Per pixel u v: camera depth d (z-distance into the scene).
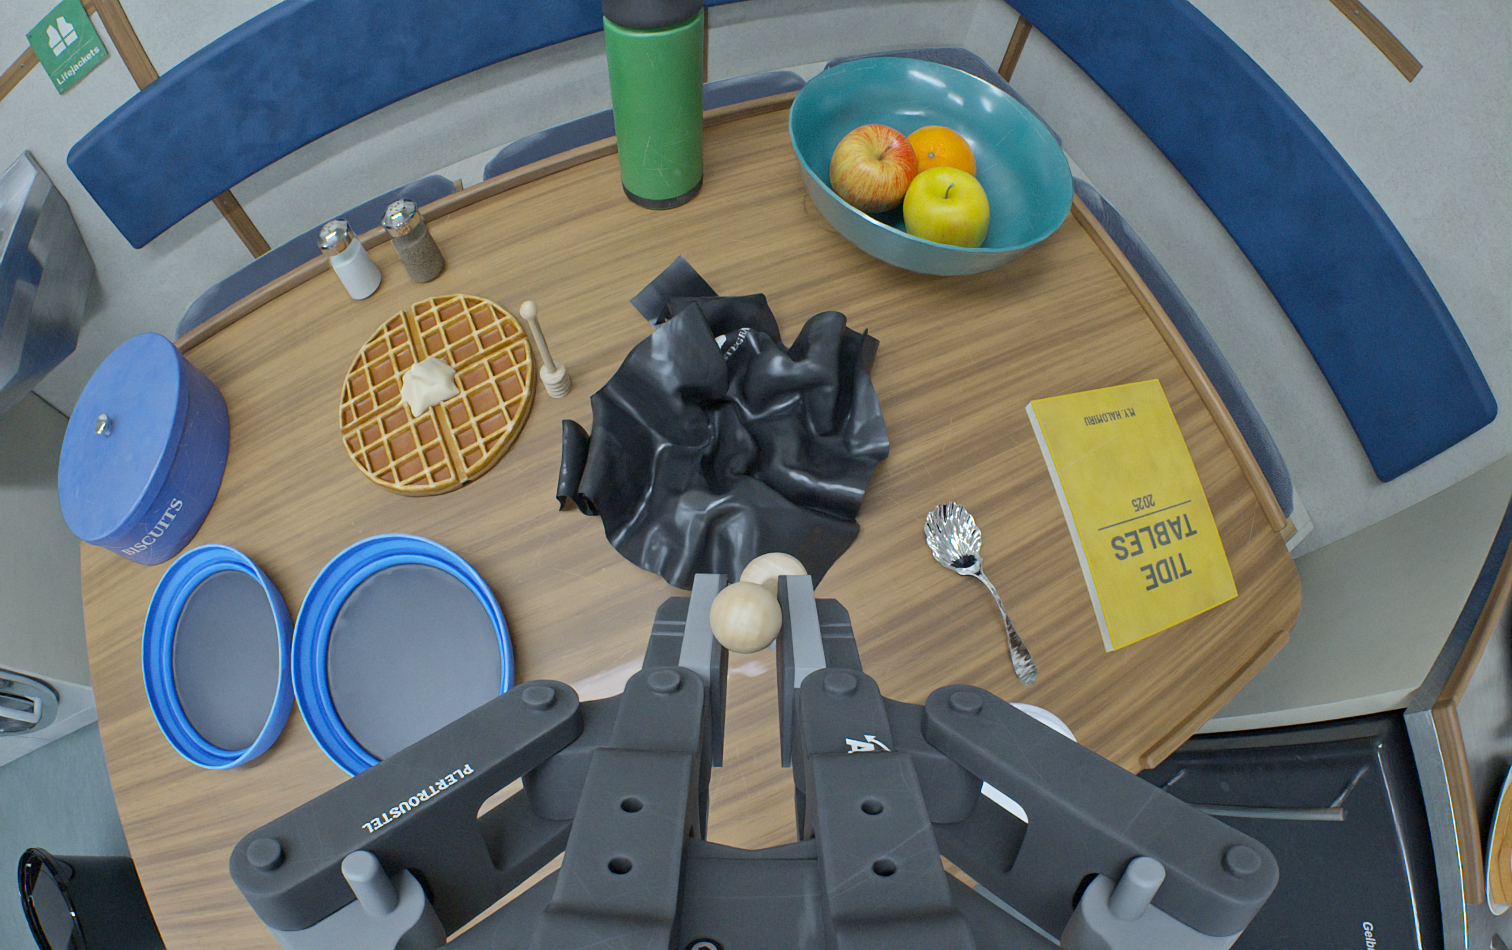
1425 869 0.291
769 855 0.067
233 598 0.399
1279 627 0.478
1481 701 0.288
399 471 0.447
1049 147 0.525
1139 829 0.064
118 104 0.475
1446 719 0.269
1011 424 0.522
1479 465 0.553
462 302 0.499
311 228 0.868
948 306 0.559
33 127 0.362
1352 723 0.396
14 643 0.497
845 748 0.083
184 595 0.387
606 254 0.547
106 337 0.769
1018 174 0.565
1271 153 0.703
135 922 0.615
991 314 0.561
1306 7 0.544
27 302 0.423
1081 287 0.587
